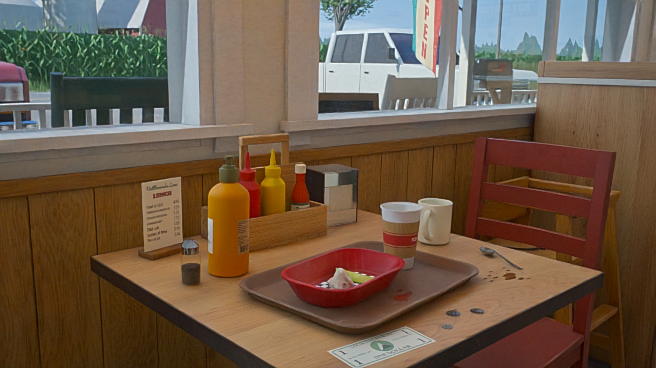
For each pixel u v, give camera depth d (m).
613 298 2.288
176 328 1.580
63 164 1.333
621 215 2.352
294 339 0.923
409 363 0.855
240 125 1.582
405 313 1.028
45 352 1.358
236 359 0.906
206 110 1.548
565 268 1.275
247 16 1.592
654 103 2.218
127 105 1.962
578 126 2.436
